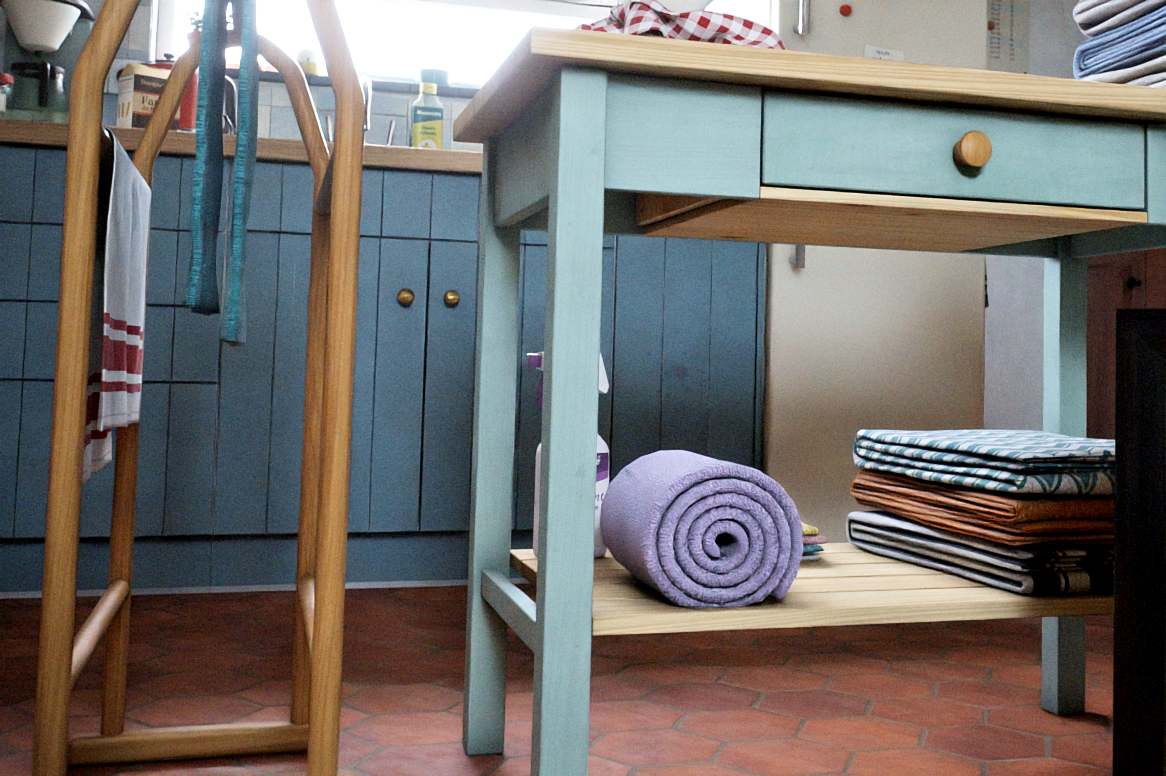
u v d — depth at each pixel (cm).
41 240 265.4
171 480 270.2
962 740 178.4
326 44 119.7
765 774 161.5
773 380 308.6
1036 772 164.8
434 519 285.9
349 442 118.7
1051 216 147.1
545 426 129.2
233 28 167.6
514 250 171.6
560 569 126.5
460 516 287.6
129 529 161.8
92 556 270.8
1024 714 192.8
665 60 129.5
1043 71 406.3
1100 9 168.2
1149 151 151.4
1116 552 110.1
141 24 326.7
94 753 158.6
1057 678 192.6
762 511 136.2
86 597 268.4
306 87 171.3
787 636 245.1
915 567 165.0
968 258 325.9
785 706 194.3
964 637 247.8
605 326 299.9
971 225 157.3
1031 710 195.1
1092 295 384.8
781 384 309.0
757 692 202.3
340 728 177.5
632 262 302.7
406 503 284.3
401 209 287.5
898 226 160.1
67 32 300.2
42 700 109.6
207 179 129.4
